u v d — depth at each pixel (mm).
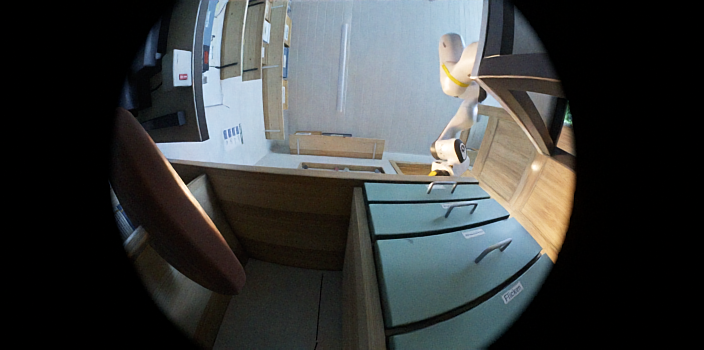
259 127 1546
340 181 352
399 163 1789
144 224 62
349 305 236
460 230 215
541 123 113
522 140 706
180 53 164
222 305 288
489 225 198
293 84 1738
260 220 422
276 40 1212
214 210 373
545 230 381
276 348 233
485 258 138
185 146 600
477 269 126
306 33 1435
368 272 164
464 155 505
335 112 1914
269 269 534
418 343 65
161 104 243
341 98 1774
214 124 844
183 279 183
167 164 68
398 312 100
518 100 107
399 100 1828
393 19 1327
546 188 448
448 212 227
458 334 60
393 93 1789
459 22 1197
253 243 490
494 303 72
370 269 168
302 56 1576
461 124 582
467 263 140
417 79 1685
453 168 509
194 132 295
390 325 90
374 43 1501
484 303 79
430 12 1206
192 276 112
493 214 225
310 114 1923
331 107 1885
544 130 118
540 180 514
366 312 115
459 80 360
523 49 87
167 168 65
